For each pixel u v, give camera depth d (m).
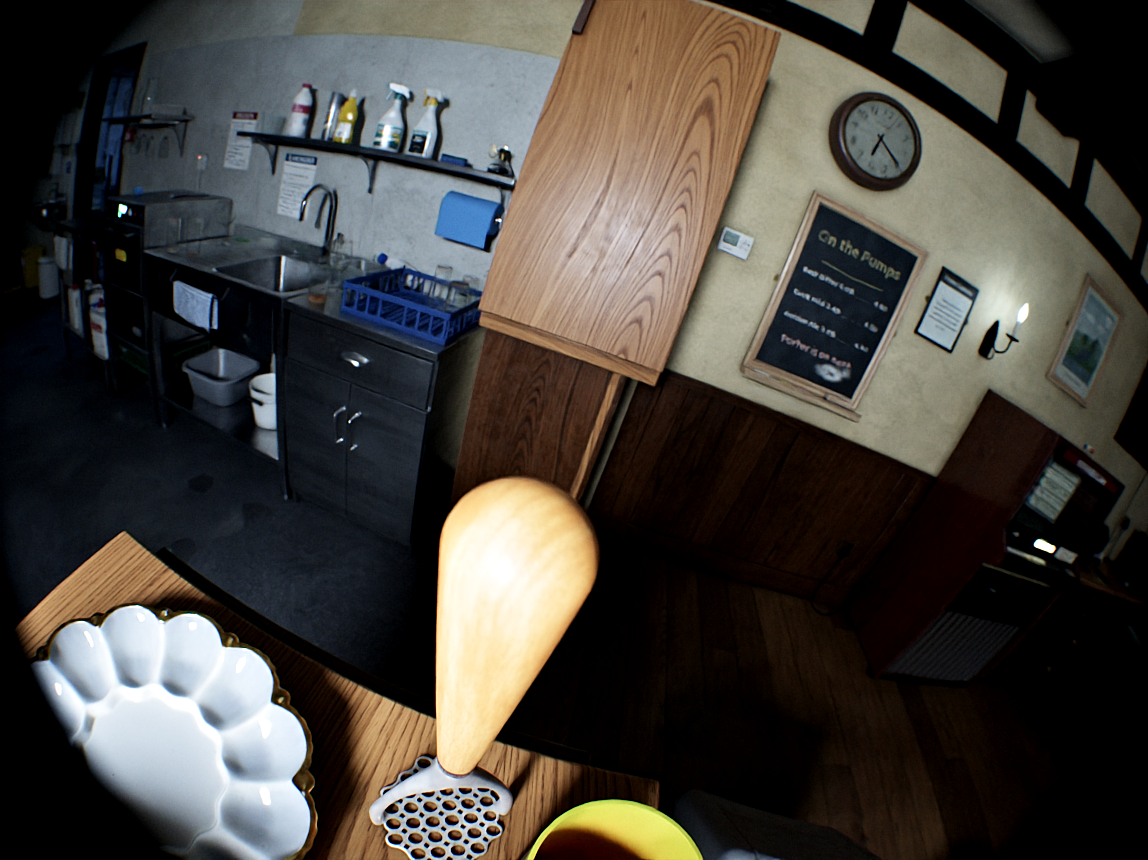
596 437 1.307
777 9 1.153
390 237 1.717
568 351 1.195
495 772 0.247
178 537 1.247
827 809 1.087
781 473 1.901
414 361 1.295
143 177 1.697
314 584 1.378
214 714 0.192
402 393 1.345
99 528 1.061
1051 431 1.153
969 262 1.403
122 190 1.745
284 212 1.715
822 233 1.482
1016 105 1.065
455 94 1.451
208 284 1.280
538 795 0.240
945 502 1.658
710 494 1.994
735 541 2.078
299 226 1.740
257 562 1.342
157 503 1.311
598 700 1.364
